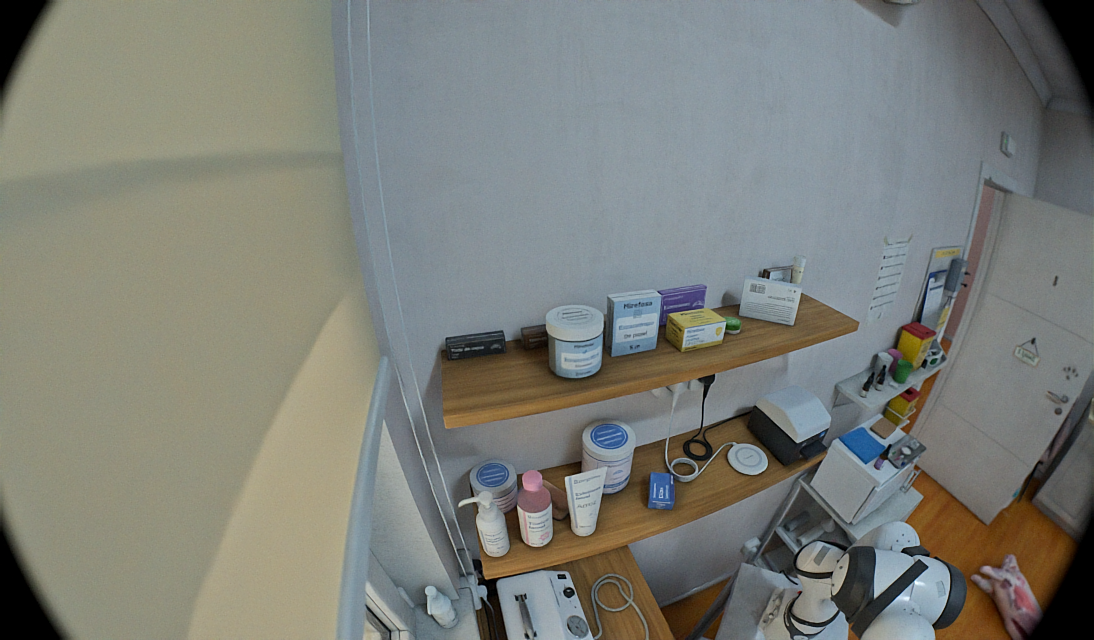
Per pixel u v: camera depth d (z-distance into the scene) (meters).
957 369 1.579
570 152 0.543
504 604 0.746
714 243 0.673
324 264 0.265
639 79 0.519
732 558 1.409
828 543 0.618
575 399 0.500
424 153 0.492
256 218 0.159
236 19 0.117
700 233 0.656
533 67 0.478
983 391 1.382
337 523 0.198
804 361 0.910
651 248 0.643
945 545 1.241
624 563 0.957
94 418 0.052
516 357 0.590
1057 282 0.886
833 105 0.617
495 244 0.573
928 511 1.495
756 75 0.555
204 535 0.083
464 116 0.485
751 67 0.547
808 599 0.568
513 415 0.485
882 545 0.382
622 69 0.507
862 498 0.909
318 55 0.244
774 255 0.726
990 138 0.862
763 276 0.718
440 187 0.517
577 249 0.610
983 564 1.008
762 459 0.739
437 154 0.497
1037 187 1.259
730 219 0.661
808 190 0.685
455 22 0.425
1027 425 1.055
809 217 0.714
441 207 0.529
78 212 0.051
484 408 0.475
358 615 0.163
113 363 0.062
